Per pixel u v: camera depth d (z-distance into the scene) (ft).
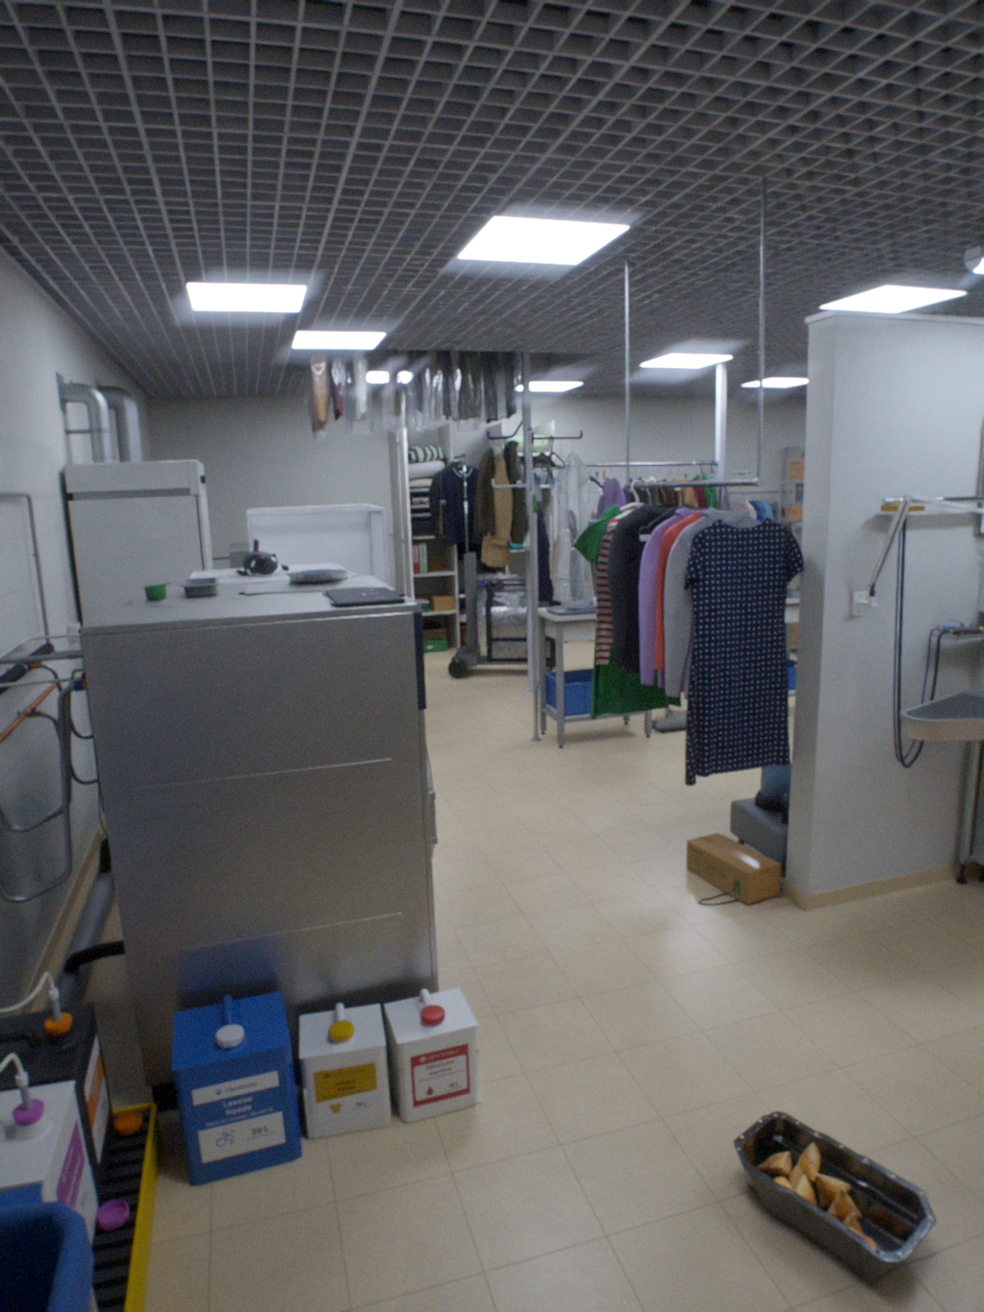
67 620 13.015
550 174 8.990
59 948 10.468
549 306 15.493
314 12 5.740
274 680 7.109
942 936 10.128
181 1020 7.104
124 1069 8.171
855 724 10.576
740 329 18.468
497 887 11.872
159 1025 7.382
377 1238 6.203
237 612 7.148
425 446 28.728
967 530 10.529
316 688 7.227
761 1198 6.309
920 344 9.804
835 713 10.449
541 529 21.890
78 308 14.094
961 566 10.608
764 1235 6.105
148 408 26.877
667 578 10.495
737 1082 7.773
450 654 28.952
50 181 8.462
